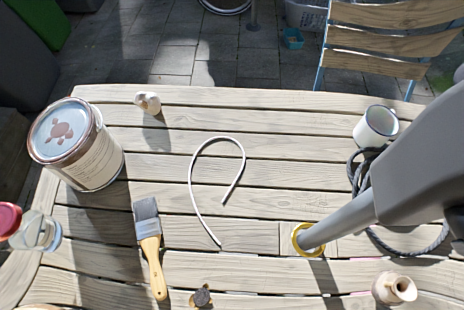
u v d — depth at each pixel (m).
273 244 0.503
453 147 0.124
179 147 0.600
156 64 1.729
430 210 0.157
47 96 1.613
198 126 0.625
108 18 2.022
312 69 1.696
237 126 0.624
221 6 2.024
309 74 1.676
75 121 0.456
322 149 0.594
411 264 0.475
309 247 0.481
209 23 1.917
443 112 0.131
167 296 0.464
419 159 0.152
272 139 0.607
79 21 2.038
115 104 0.672
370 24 0.725
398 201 0.177
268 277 0.477
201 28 1.892
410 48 0.763
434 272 0.468
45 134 0.446
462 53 1.781
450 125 0.126
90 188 0.537
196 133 0.616
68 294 0.457
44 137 0.443
